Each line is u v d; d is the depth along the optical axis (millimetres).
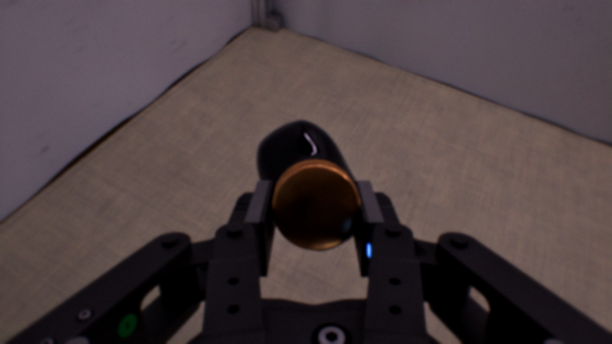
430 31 688
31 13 408
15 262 436
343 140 617
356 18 742
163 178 536
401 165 592
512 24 619
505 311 86
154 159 557
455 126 665
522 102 696
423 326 72
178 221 493
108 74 539
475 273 94
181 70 685
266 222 128
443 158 610
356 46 788
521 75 664
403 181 571
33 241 456
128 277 94
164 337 103
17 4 391
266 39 795
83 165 539
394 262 91
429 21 676
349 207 129
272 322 81
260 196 138
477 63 693
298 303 88
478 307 110
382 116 665
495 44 654
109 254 454
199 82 683
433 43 701
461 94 728
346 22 754
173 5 598
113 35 515
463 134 653
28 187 487
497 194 570
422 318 73
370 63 770
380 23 733
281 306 87
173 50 643
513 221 539
